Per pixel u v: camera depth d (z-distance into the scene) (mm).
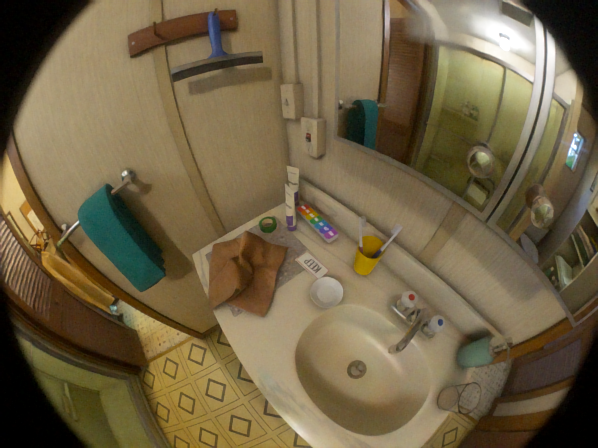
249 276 448
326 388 363
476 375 591
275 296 448
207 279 479
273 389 283
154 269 415
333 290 449
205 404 652
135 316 1009
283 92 447
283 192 791
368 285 459
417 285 415
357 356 429
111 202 260
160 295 602
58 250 356
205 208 569
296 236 590
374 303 421
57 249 346
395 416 238
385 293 438
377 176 408
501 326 215
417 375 306
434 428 150
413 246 411
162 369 758
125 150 282
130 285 465
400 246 436
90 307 500
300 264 512
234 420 606
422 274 386
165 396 607
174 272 609
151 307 588
